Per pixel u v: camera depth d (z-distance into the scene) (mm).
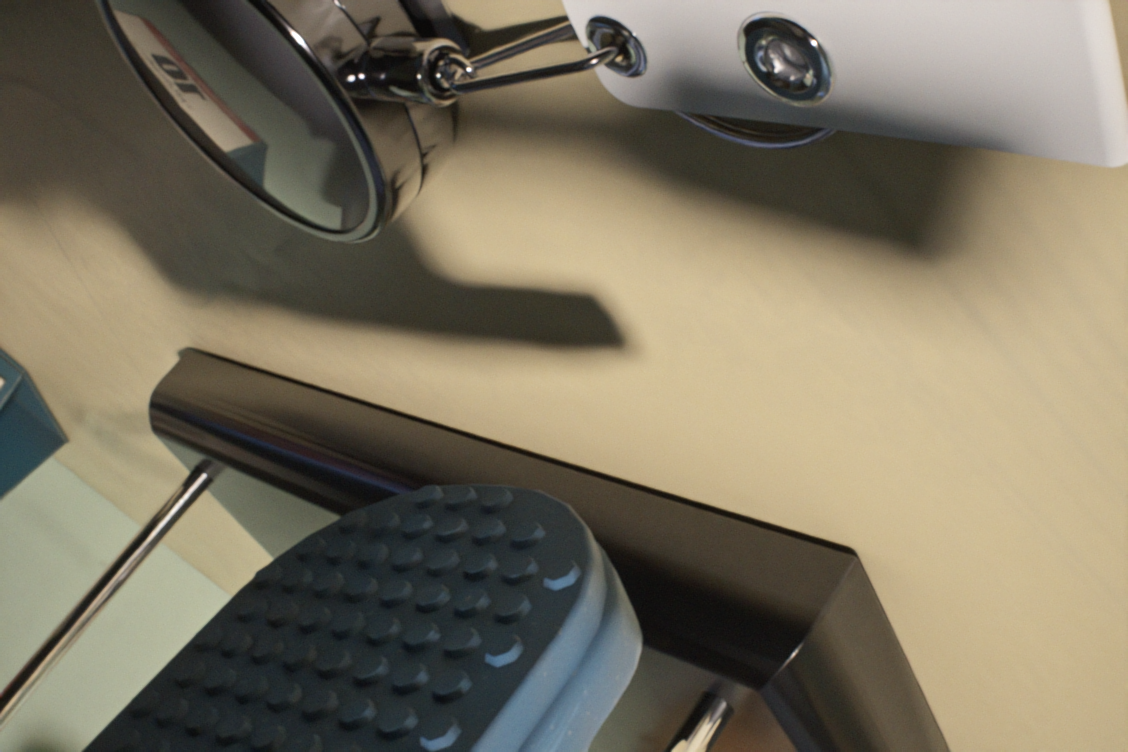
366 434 215
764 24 85
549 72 100
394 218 130
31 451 502
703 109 98
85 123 202
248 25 112
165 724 97
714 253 122
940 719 178
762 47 87
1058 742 160
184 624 573
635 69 99
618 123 115
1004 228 95
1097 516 116
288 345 226
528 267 147
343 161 122
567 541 100
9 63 202
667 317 137
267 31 111
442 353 184
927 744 176
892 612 160
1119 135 74
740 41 88
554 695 89
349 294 188
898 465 132
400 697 90
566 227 135
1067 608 133
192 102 136
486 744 83
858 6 79
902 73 81
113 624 570
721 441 152
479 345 174
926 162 95
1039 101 75
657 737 198
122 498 549
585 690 91
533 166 130
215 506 408
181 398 254
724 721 160
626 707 194
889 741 167
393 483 202
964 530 134
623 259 133
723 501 165
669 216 122
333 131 118
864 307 114
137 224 226
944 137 83
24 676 233
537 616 93
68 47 181
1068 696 148
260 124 128
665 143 113
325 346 214
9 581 576
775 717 154
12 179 257
